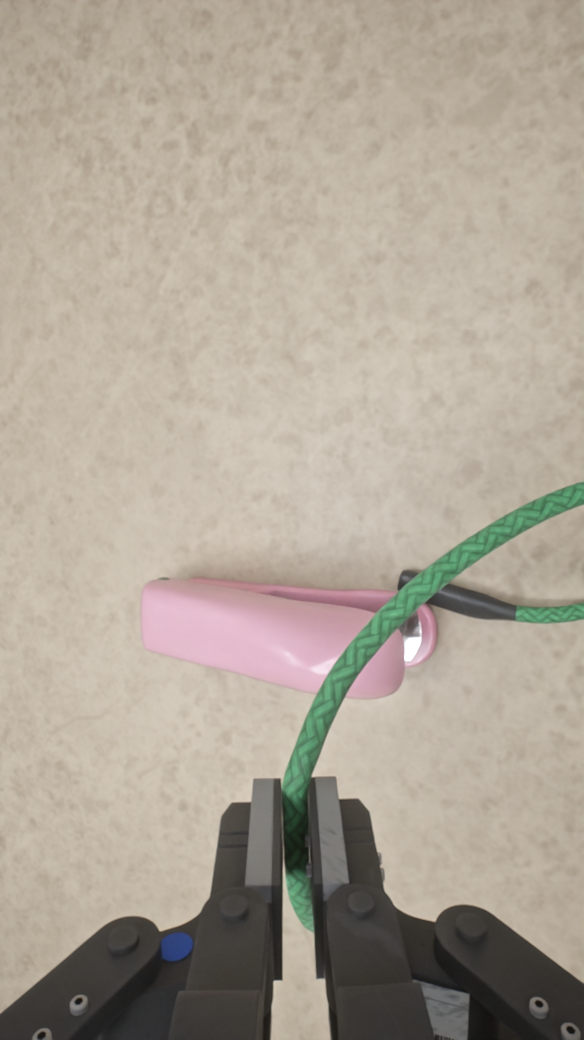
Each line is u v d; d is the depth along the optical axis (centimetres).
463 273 25.8
